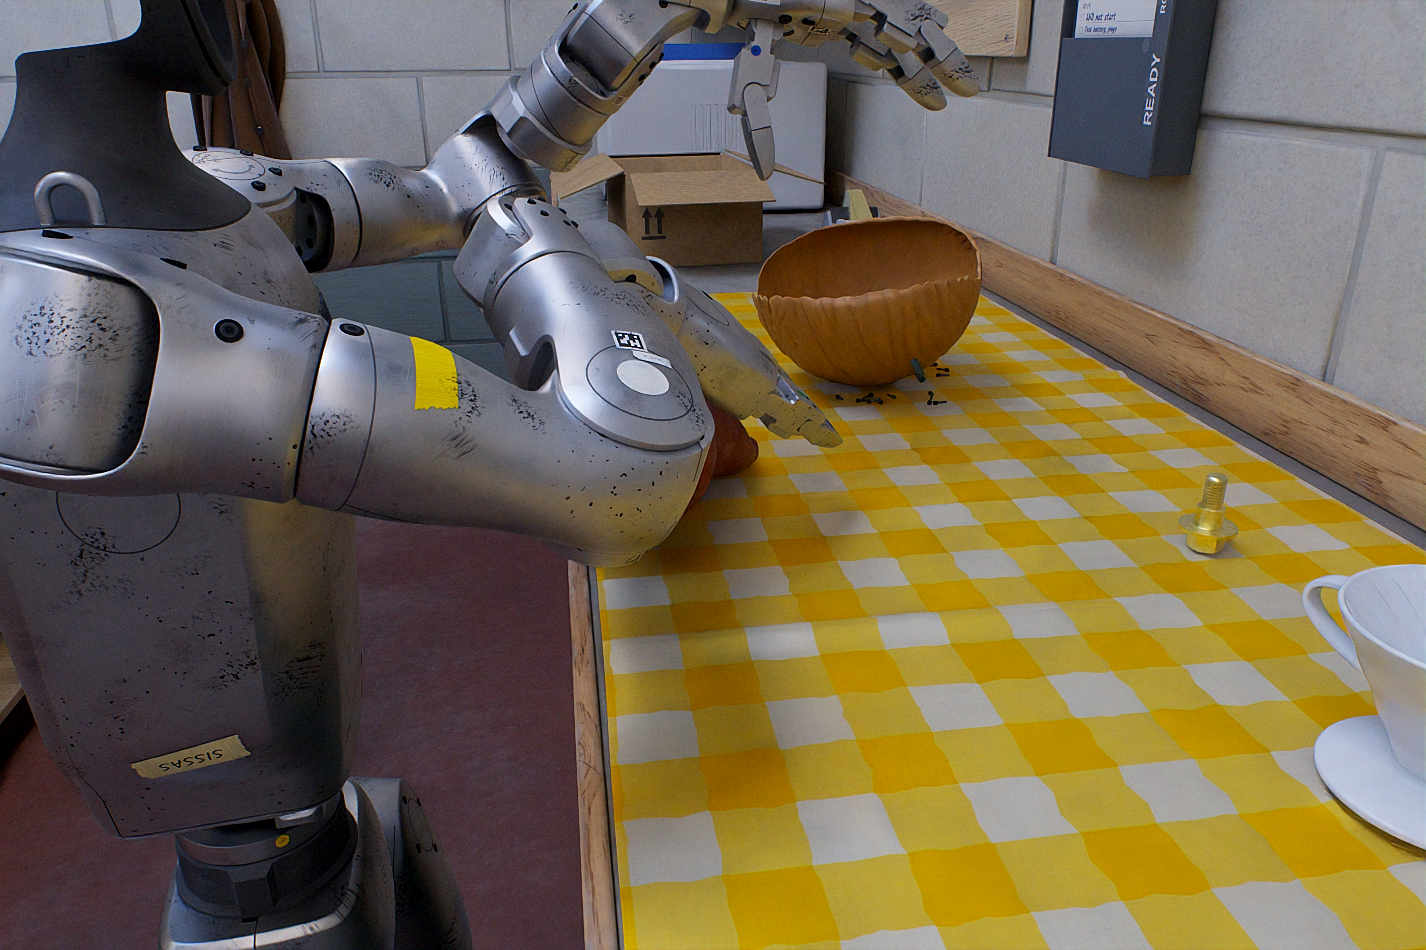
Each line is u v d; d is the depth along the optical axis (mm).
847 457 785
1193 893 383
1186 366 901
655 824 420
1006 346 1064
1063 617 563
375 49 2515
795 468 766
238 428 332
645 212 1424
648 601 586
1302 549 638
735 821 421
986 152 1327
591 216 1897
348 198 626
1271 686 504
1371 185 711
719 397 585
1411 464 667
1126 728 475
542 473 366
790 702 495
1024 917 373
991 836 411
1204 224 893
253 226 469
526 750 1911
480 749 1915
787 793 436
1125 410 878
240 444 334
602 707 496
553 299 433
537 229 473
